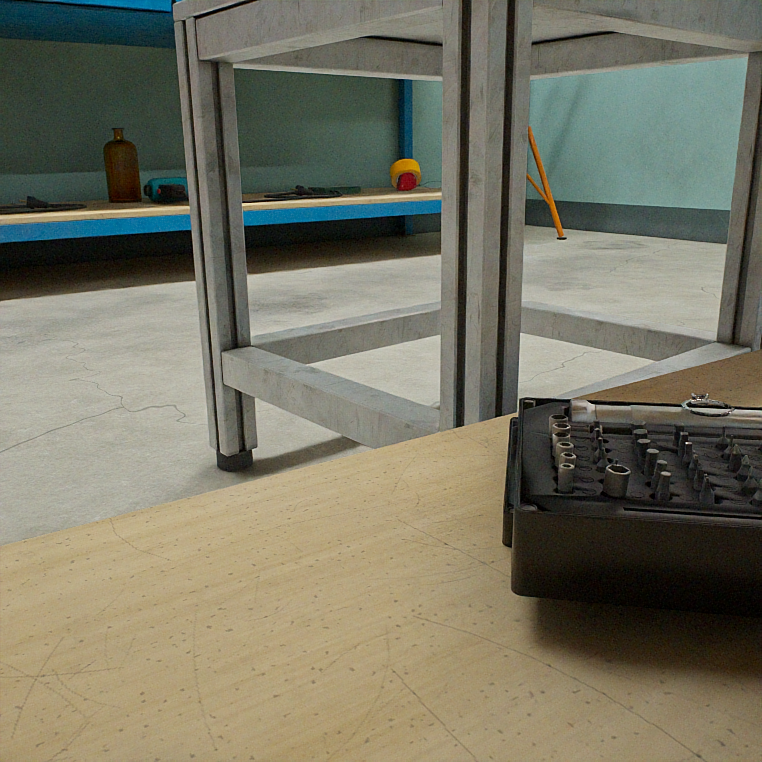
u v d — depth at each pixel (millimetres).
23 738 207
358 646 244
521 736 205
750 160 731
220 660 238
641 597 234
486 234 475
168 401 1071
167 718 214
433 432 551
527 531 235
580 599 238
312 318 1599
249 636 250
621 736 205
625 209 3064
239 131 2719
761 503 237
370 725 210
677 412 312
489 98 452
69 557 301
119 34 2133
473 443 412
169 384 1151
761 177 727
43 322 1603
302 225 2941
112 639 249
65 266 2432
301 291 1917
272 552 302
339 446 896
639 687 223
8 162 2343
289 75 2774
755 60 710
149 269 2337
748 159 733
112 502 760
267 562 295
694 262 2296
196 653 242
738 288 768
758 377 522
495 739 204
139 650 243
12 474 832
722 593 229
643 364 1217
